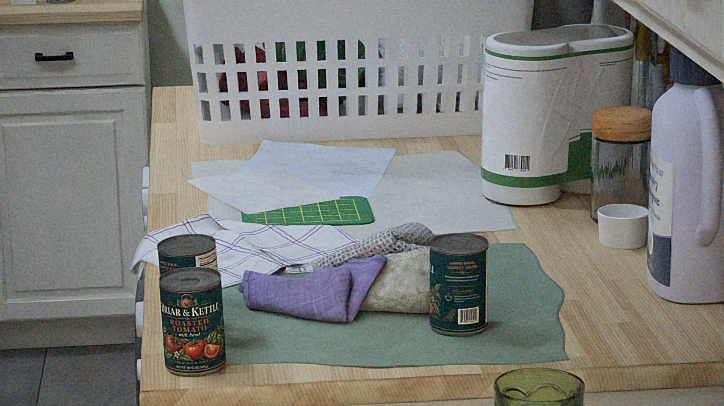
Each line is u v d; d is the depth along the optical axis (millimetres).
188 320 1924
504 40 2509
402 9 2848
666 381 1965
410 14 2852
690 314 2109
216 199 2596
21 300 4729
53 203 4663
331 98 2888
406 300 2107
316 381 1928
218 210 2542
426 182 2667
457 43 2877
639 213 2385
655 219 2155
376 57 2871
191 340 1931
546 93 2487
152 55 5186
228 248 2361
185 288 1914
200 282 1939
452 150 2842
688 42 1543
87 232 4693
